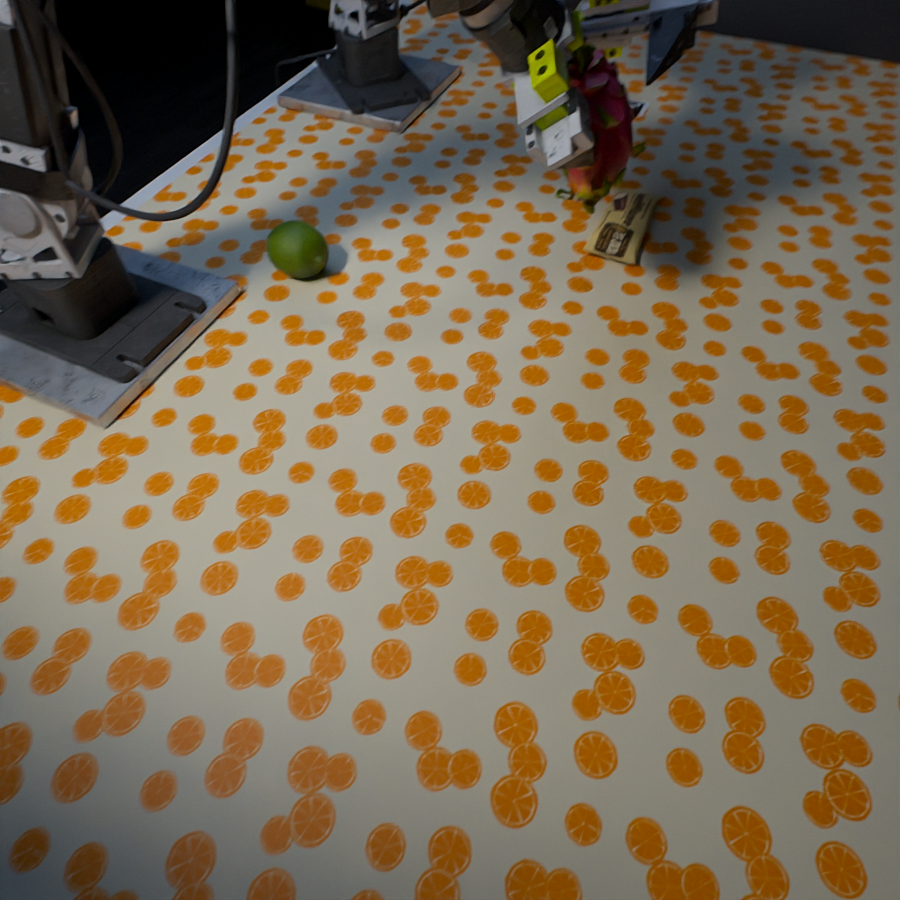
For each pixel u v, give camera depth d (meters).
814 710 0.421
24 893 0.362
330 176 0.829
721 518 0.512
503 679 0.434
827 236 0.745
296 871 0.368
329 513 0.516
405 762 0.403
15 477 0.538
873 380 0.604
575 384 0.602
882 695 0.427
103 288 0.593
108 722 0.418
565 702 0.425
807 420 0.574
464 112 0.936
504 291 0.686
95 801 0.390
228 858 0.372
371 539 0.501
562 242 0.739
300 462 0.547
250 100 2.884
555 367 0.616
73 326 0.587
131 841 0.377
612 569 0.484
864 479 0.534
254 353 0.629
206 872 0.368
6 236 0.518
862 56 1.046
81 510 0.518
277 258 0.662
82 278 0.566
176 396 0.594
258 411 0.583
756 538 0.500
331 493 0.528
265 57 3.170
